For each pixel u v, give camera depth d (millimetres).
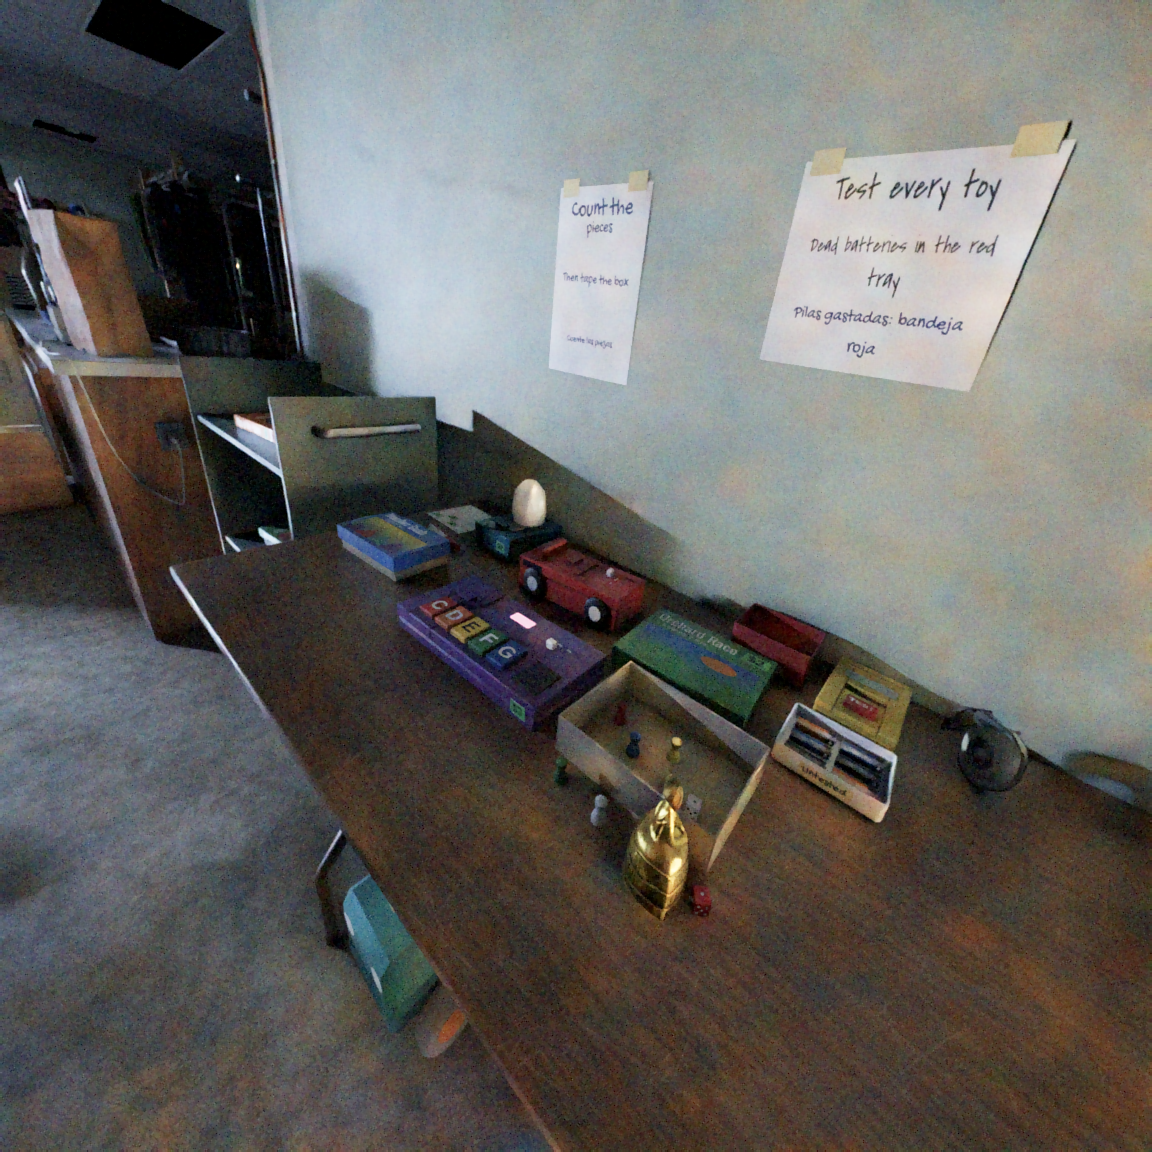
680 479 859
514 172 930
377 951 812
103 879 1091
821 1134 288
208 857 1161
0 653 1680
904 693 646
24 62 3756
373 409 1079
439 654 634
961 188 530
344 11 1140
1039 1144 295
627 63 736
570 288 910
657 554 935
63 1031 866
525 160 906
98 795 1266
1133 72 439
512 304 1021
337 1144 788
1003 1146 293
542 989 334
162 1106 801
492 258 1026
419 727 535
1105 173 464
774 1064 314
